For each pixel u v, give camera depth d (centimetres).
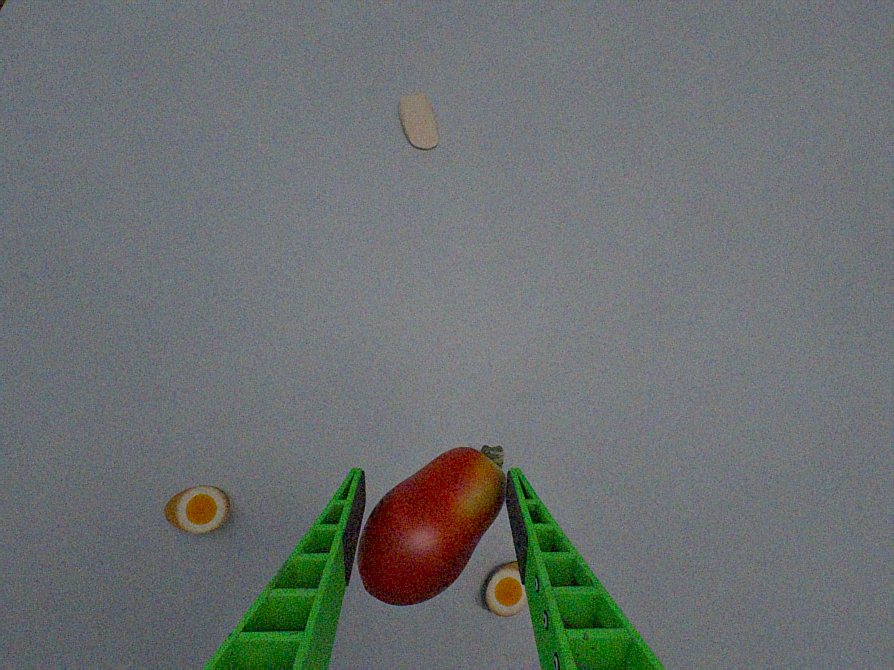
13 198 45.5
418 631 45.8
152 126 48.0
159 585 43.3
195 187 47.8
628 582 49.0
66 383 44.2
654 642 48.7
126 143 47.4
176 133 48.2
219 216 47.8
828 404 54.5
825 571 52.1
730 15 58.9
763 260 55.5
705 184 55.7
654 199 54.6
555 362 50.7
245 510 45.0
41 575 42.1
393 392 48.1
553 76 54.7
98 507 43.4
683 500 50.8
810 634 51.0
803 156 58.0
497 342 50.1
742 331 54.1
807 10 60.6
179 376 45.6
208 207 47.8
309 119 50.2
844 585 52.2
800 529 52.2
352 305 48.6
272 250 48.1
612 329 52.0
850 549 52.8
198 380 45.8
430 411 48.4
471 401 49.0
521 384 50.0
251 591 44.2
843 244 57.3
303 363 47.3
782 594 51.1
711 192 55.7
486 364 49.7
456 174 51.7
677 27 57.7
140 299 45.9
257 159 49.0
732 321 54.1
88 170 46.7
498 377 49.7
